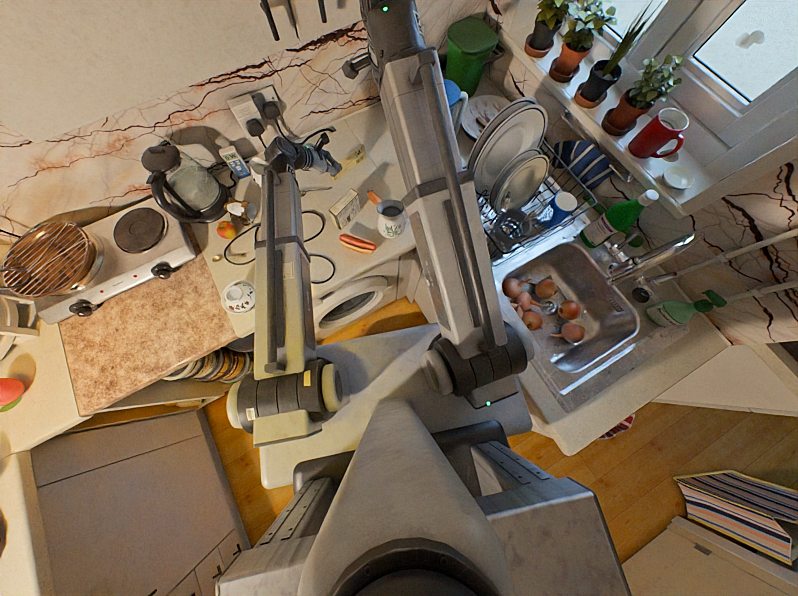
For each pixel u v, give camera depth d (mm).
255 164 870
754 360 825
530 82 923
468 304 387
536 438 1541
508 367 415
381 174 954
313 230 890
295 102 884
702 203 684
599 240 824
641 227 835
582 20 716
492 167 812
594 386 748
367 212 908
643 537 1409
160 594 885
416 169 346
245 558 295
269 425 389
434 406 560
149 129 749
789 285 587
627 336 803
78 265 741
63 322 811
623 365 764
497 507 294
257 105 826
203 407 1595
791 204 561
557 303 981
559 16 794
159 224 820
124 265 798
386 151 978
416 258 1174
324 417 412
